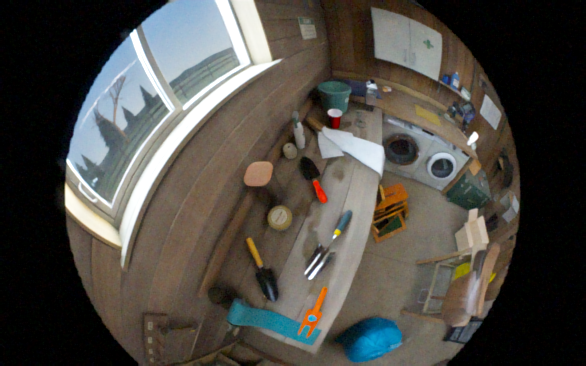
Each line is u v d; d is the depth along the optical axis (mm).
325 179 784
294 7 391
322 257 597
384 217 1345
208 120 418
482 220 680
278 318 504
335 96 882
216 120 449
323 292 525
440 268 793
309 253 629
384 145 1381
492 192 714
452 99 713
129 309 148
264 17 326
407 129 1090
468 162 766
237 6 223
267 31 406
